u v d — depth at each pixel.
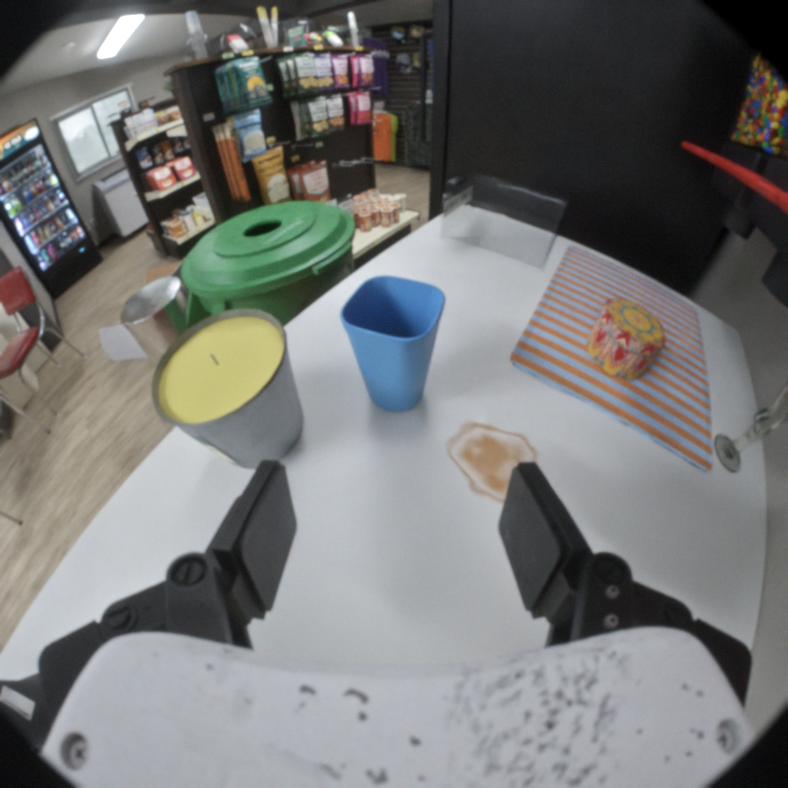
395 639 0.171
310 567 0.200
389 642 0.170
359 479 0.240
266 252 0.774
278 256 0.755
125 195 2.558
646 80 0.297
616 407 0.265
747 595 0.140
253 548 0.068
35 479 1.101
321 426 0.269
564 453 0.245
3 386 1.220
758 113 0.105
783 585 0.116
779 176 0.092
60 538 0.935
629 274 0.412
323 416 0.274
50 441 1.255
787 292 0.118
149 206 2.032
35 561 0.837
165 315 0.996
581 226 0.632
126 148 1.546
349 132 1.640
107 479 1.141
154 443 1.263
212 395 0.184
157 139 1.710
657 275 0.580
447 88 0.548
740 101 0.194
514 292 0.375
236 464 0.236
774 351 0.243
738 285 0.371
